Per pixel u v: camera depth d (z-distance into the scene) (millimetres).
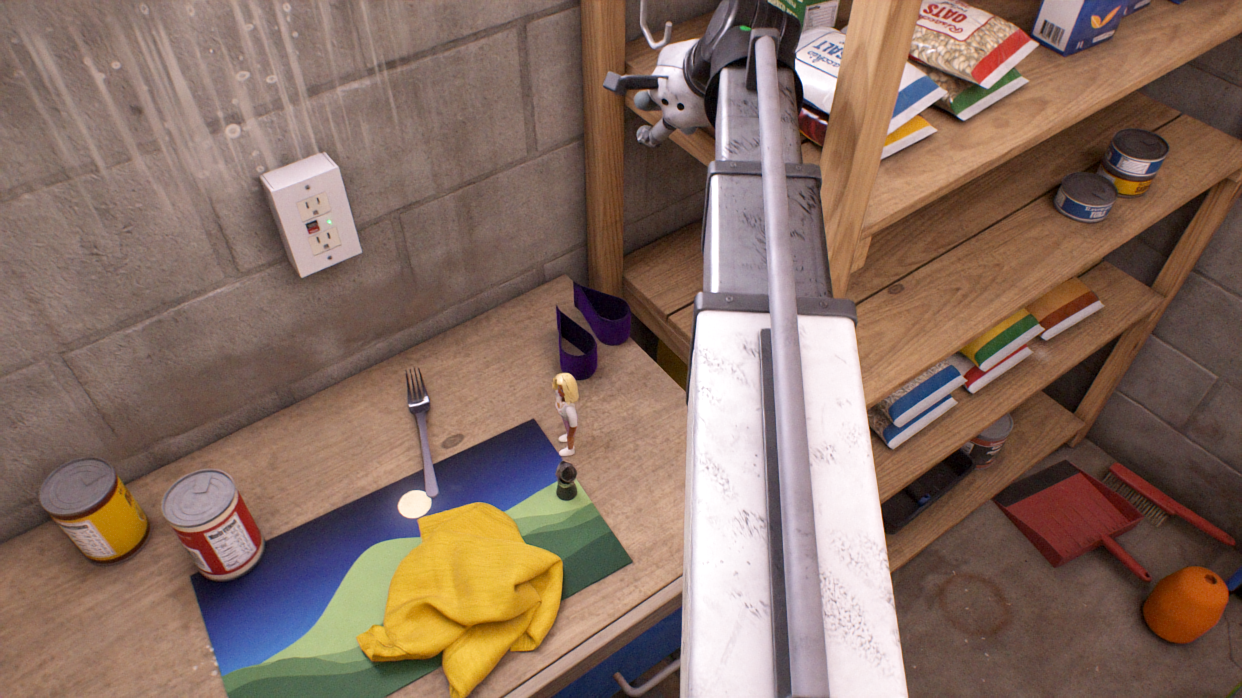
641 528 1068
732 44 769
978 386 1694
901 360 1273
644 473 1121
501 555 997
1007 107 1054
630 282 1385
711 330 521
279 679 946
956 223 1474
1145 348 2033
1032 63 1118
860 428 473
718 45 791
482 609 950
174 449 1132
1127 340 1991
